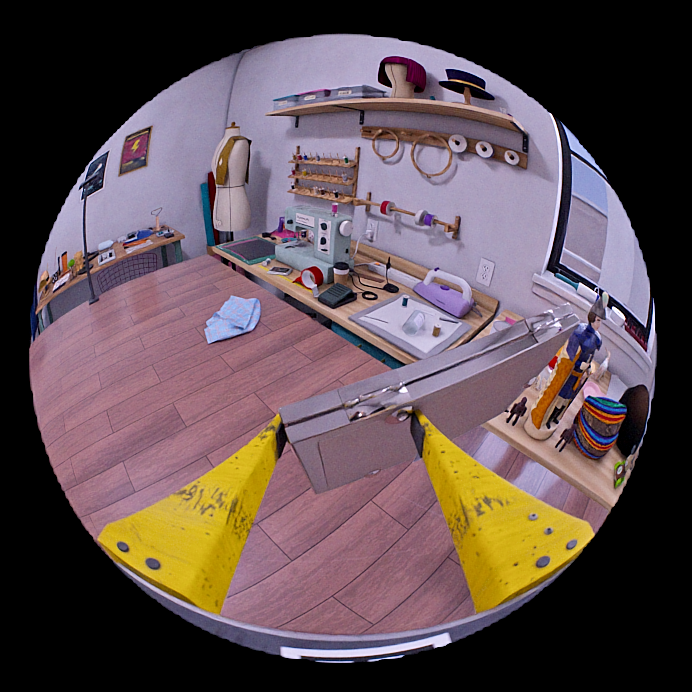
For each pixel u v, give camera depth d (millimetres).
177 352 777
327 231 1273
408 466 556
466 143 997
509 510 68
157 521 62
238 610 295
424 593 345
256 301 958
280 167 1932
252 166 2155
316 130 1569
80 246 1731
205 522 67
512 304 1221
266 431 132
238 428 600
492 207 1106
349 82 1230
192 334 849
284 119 1697
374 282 1421
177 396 649
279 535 427
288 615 305
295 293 1292
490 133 927
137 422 568
